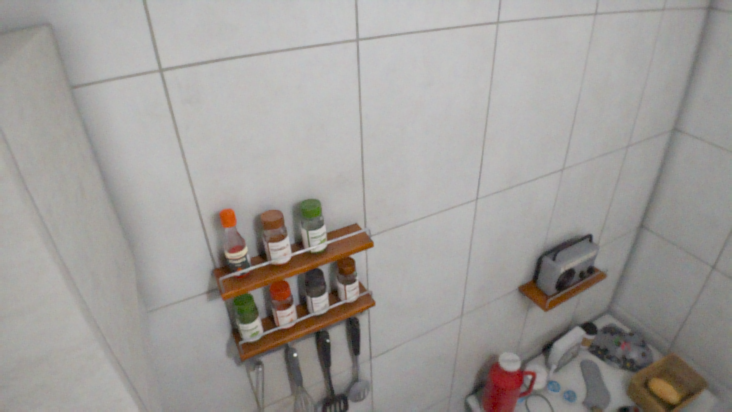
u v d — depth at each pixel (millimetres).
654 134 1300
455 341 1277
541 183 1110
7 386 312
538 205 1151
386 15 683
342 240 810
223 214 663
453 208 986
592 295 1643
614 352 1585
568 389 1495
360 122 756
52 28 471
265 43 613
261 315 853
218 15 564
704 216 1339
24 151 285
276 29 611
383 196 863
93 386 354
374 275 962
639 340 1656
